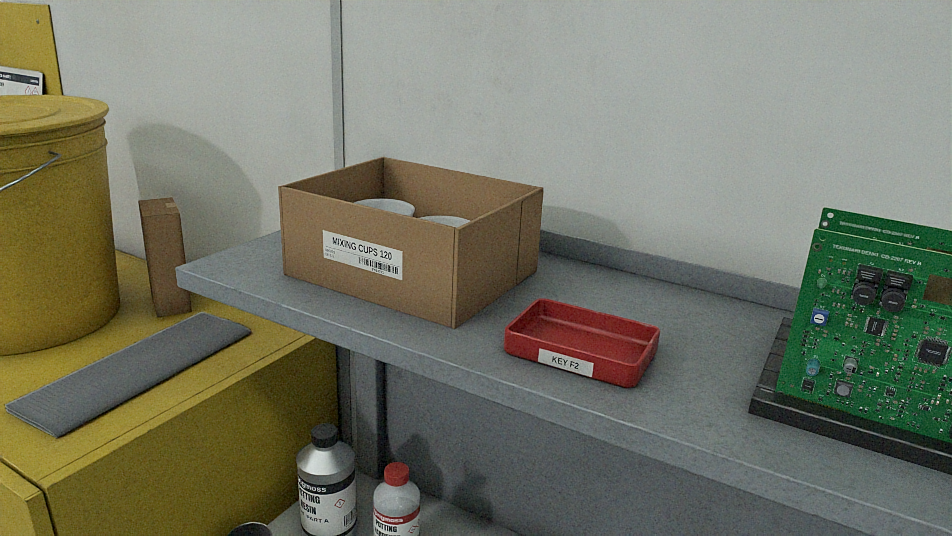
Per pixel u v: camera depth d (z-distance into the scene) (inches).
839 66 23.91
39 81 48.75
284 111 37.97
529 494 36.32
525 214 25.90
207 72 40.14
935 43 22.25
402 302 23.99
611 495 33.63
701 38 25.97
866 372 17.92
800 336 18.51
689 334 23.60
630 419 18.71
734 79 25.83
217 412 33.92
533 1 28.87
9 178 32.45
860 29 23.24
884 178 24.27
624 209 29.68
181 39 40.43
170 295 40.53
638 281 27.77
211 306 42.34
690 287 27.44
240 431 35.65
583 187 30.34
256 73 38.17
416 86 33.11
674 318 24.73
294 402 38.95
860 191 24.80
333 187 27.87
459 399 36.76
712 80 26.24
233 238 43.53
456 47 31.37
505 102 30.98
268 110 38.57
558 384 20.22
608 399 19.59
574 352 20.47
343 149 36.56
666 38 26.62
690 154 27.53
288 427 38.99
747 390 20.36
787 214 26.35
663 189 28.54
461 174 28.47
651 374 20.99
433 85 32.61
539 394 19.75
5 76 50.94
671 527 32.42
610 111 28.66
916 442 17.29
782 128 25.50
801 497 16.64
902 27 22.59
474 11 30.37
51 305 35.91
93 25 44.30
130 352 35.94
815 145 25.10
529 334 22.73
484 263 23.94
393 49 33.12
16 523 27.52
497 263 24.84
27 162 32.75
